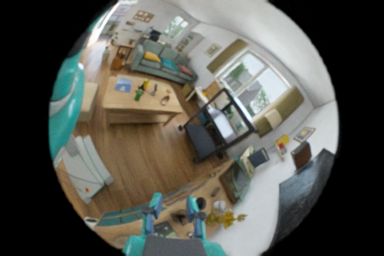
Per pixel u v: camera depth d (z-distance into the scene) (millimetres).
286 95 1279
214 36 2350
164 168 1152
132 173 835
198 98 2925
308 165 253
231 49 1973
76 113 110
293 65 820
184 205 447
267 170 944
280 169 699
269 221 197
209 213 487
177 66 2614
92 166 412
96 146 658
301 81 869
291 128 1303
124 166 814
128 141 1017
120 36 1564
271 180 663
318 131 354
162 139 1407
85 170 330
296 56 524
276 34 545
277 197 364
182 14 2004
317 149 255
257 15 419
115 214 278
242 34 1622
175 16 2029
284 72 1238
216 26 2199
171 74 2311
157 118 1396
